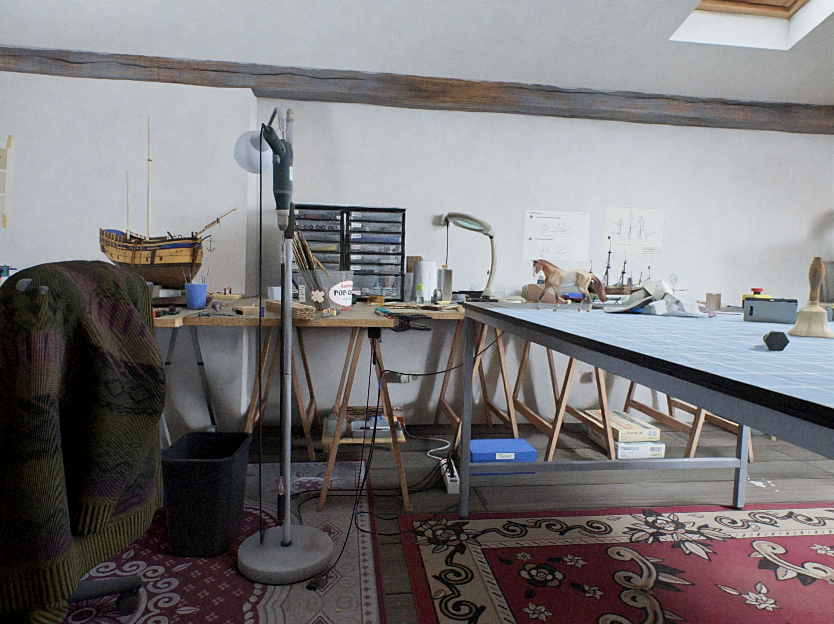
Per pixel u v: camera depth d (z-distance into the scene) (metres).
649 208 3.433
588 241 3.399
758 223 3.537
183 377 2.754
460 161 3.260
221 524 1.742
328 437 2.411
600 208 3.393
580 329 1.117
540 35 2.684
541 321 1.280
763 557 1.845
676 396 0.738
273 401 3.231
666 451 2.961
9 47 2.715
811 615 1.532
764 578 1.715
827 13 2.576
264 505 2.143
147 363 1.182
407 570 1.720
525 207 3.332
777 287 3.590
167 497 1.719
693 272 3.506
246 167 1.937
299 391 2.609
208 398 2.663
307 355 3.235
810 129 3.399
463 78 3.014
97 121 2.785
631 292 2.709
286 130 1.638
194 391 2.756
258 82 2.880
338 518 2.049
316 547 1.730
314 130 3.139
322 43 2.726
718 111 3.221
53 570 0.990
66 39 2.680
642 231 3.439
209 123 2.857
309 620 1.453
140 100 2.820
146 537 1.868
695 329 1.184
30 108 2.748
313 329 3.228
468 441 2.045
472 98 3.026
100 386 1.106
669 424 2.968
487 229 2.816
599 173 3.375
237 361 2.793
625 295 2.680
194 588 1.582
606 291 2.672
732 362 0.731
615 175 3.389
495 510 2.171
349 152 3.174
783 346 0.858
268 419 3.236
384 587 1.624
